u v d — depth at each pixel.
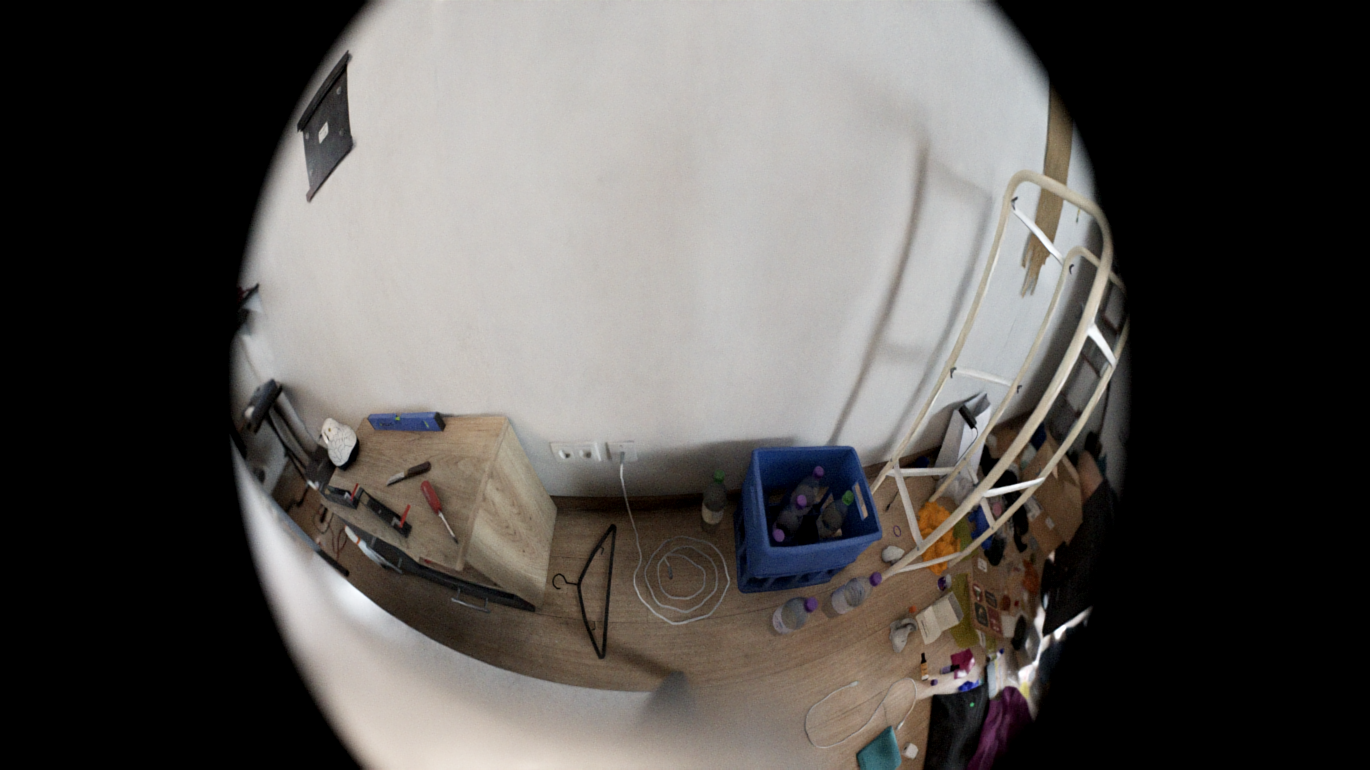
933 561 0.631
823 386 0.711
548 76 0.273
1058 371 0.166
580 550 0.866
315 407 0.572
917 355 0.668
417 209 0.339
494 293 0.485
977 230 0.410
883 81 0.267
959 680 0.361
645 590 0.787
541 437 0.751
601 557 0.855
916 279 0.518
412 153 0.270
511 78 0.258
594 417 0.716
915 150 0.336
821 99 0.314
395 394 0.603
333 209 0.232
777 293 0.543
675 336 0.591
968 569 0.641
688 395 0.693
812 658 0.604
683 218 0.447
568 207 0.414
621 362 0.620
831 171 0.392
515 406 0.674
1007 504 0.709
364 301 0.406
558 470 0.851
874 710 0.431
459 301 0.479
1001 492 0.350
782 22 0.236
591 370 0.626
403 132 0.236
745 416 0.754
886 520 0.892
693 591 0.787
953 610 0.518
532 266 0.467
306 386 0.488
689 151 0.379
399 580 0.616
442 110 0.247
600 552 0.868
